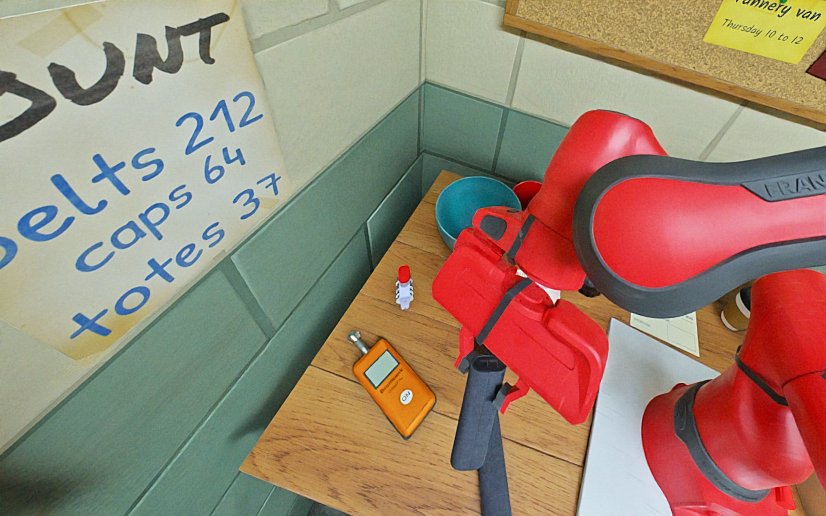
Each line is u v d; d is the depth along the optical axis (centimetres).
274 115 37.2
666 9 54.0
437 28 66.9
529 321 32.0
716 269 17.1
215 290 36.9
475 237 37.1
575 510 45.6
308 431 45.7
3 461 23.8
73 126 21.2
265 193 39.3
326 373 50.9
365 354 52.0
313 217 50.2
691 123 66.1
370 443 46.1
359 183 60.5
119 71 22.4
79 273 24.2
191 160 29.3
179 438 38.7
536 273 29.8
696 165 19.4
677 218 18.0
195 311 35.3
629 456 50.6
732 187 18.1
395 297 61.8
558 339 30.4
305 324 57.8
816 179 16.8
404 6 56.3
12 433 23.7
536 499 45.5
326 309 63.6
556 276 29.7
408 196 87.8
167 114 26.2
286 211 44.0
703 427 42.9
